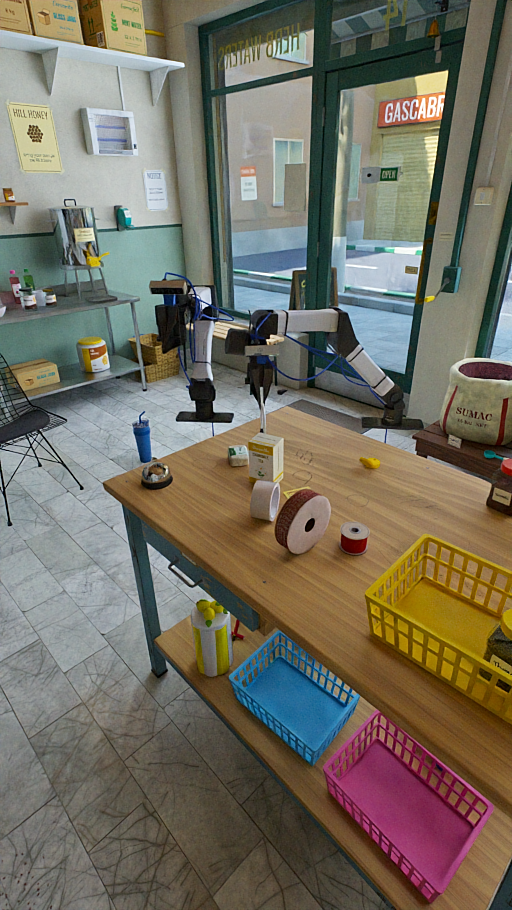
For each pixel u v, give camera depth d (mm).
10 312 3357
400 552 1061
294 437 1561
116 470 2978
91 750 1494
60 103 3472
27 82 3304
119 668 1743
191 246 4437
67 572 2187
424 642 773
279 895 1187
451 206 2693
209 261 4474
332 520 1167
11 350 3794
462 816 1145
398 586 908
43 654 1804
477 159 2527
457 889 1036
